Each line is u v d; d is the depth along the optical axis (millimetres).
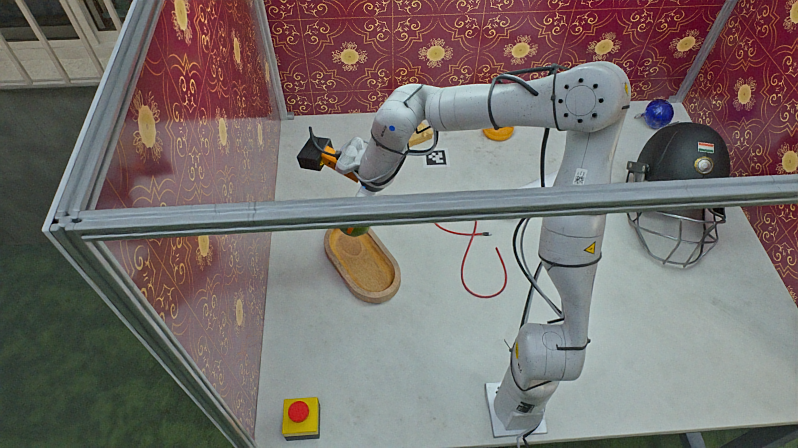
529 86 744
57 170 2033
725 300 1306
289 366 1197
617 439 1907
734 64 1473
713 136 1284
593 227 785
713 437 1914
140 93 643
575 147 806
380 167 996
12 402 1965
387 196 472
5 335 2119
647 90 1701
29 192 2116
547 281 1333
